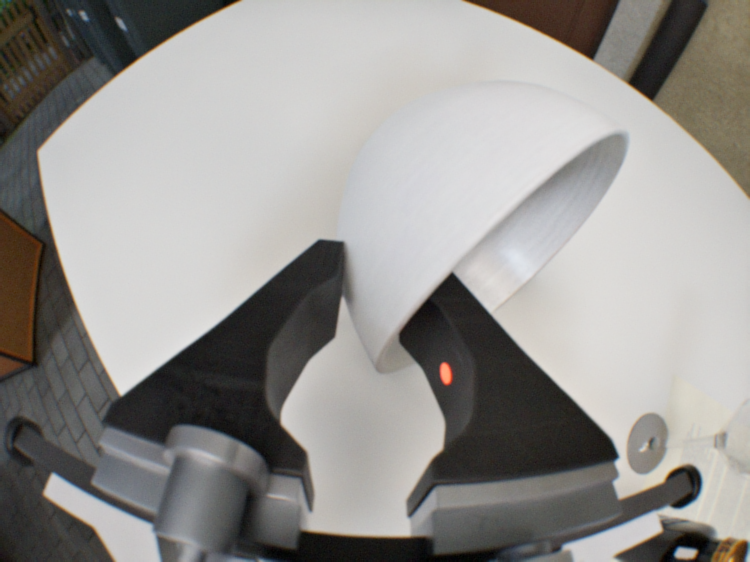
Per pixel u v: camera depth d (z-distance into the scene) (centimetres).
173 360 6.0
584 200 15.9
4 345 69.4
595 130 7.1
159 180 30.9
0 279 74.0
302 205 29.0
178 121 34.9
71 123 38.7
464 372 7.4
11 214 121.7
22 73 145.3
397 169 9.1
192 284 26.0
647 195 30.5
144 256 27.1
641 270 26.5
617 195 30.2
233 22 47.6
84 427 79.8
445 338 8.4
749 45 26.7
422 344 9.7
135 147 33.5
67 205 30.4
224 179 30.4
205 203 29.3
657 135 35.7
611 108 37.1
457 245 7.5
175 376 5.7
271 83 37.0
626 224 28.7
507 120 7.7
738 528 12.8
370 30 42.9
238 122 34.0
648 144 34.5
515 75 38.4
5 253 79.0
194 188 30.1
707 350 22.8
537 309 25.1
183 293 25.6
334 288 9.4
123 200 30.0
